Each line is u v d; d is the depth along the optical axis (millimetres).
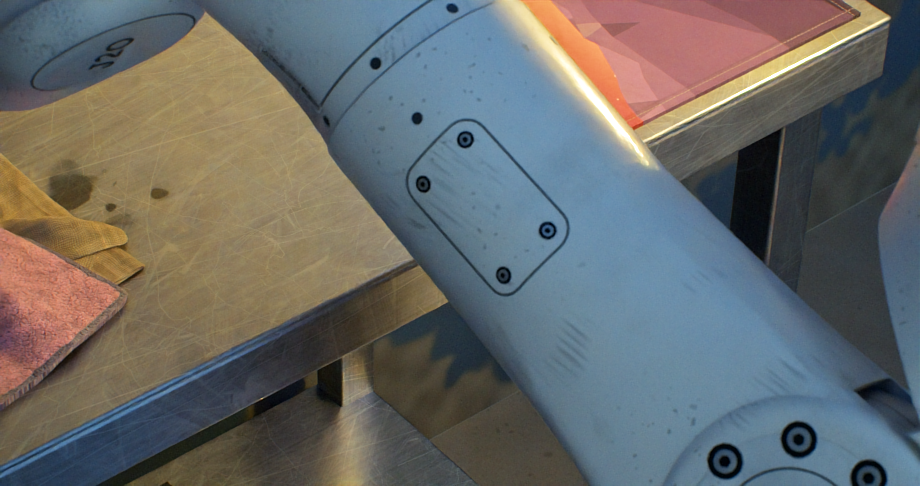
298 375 1361
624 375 786
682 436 779
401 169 815
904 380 2569
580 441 795
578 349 792
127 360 1309
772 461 767
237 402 1340
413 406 2443
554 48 831
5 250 1338
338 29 819
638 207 800
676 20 1536
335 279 1359
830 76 1540
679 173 1491
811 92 1536
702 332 780
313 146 1443
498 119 805
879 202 2778
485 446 2487
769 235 1654
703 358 779
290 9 823
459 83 809
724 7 1547
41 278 1335
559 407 798
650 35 1524
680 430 779
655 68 1500
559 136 806
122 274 1353
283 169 1427
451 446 2485
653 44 1517
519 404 2531
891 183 2797
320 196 1410
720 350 778
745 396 773
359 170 830
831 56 1529
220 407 1334
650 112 1468
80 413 1279
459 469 2182
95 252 1364
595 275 791
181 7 874
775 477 767
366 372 2230
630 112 1468
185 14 880
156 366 1306
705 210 821
